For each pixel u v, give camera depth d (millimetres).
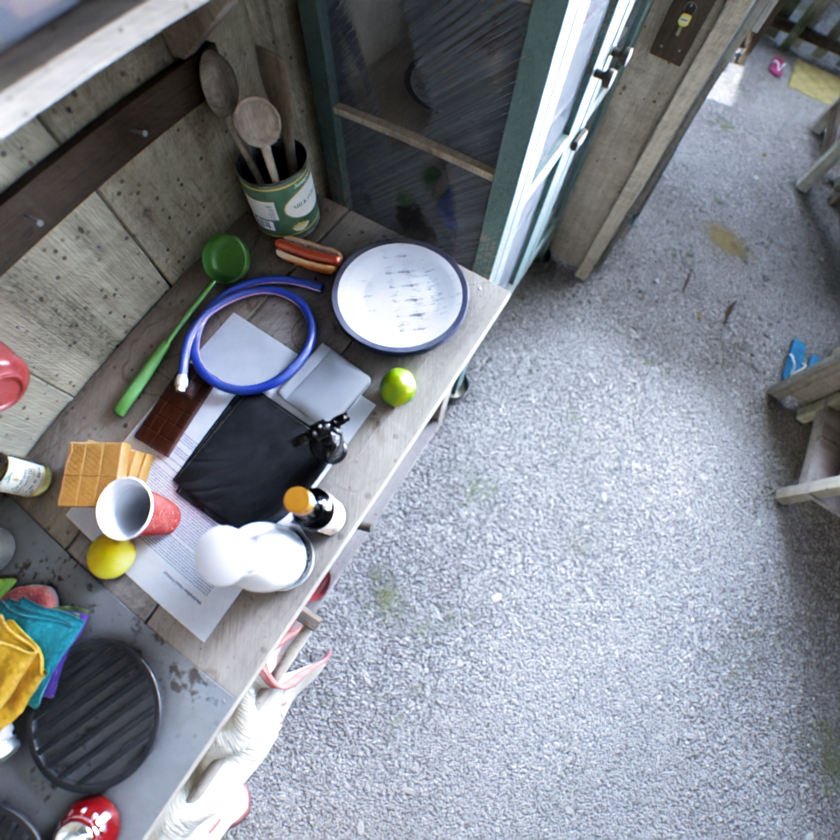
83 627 538
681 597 1368
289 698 818
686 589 1377
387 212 958
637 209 1479
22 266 489
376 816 1119
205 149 645
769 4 812
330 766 1163
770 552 1425
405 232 1032
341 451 585
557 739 1209
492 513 1452
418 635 1311
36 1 270
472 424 1556
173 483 624
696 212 1980
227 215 775
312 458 641
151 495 512
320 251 734
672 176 2061
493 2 472
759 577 1394
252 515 610
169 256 706
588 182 1416
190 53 486
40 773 479
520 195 739
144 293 699
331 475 640
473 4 486
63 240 520
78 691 515
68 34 271
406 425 670
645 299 1776
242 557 385
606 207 1458
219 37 548
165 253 694
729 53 905
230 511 610
